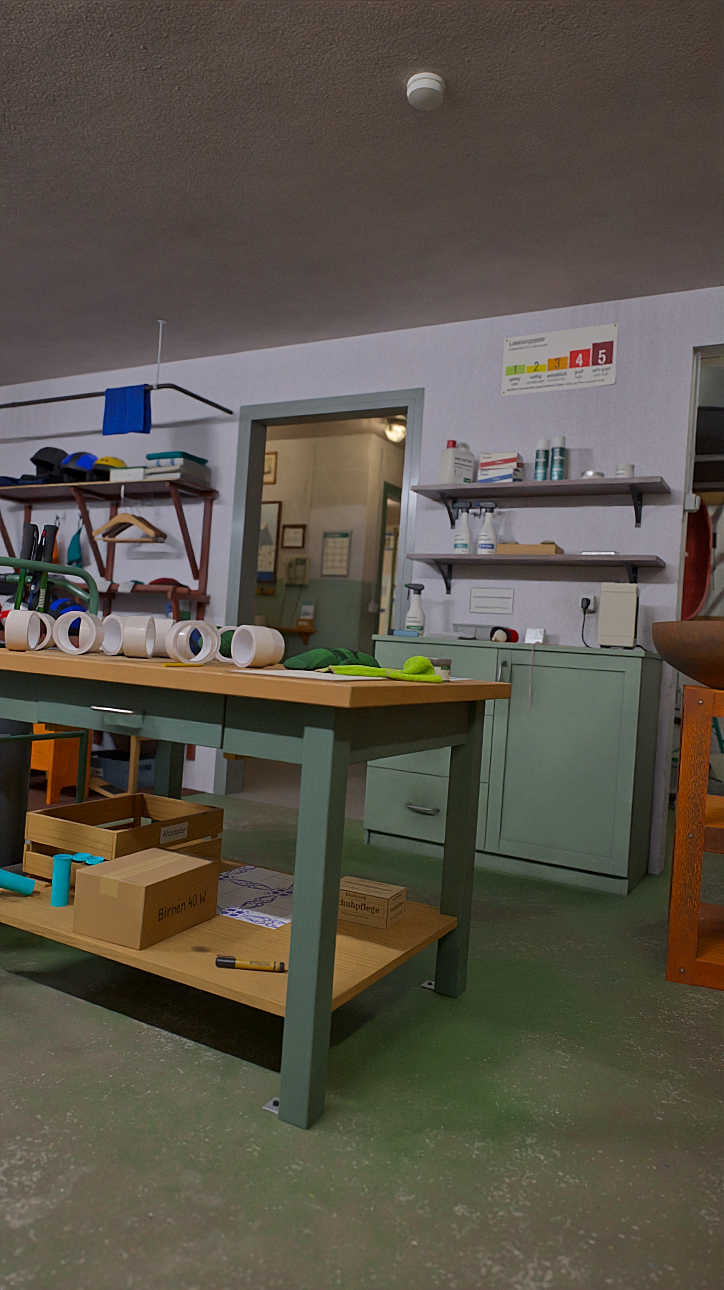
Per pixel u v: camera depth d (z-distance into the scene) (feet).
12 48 7.137
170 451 13.906
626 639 9.899
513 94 7.310
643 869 10.528
